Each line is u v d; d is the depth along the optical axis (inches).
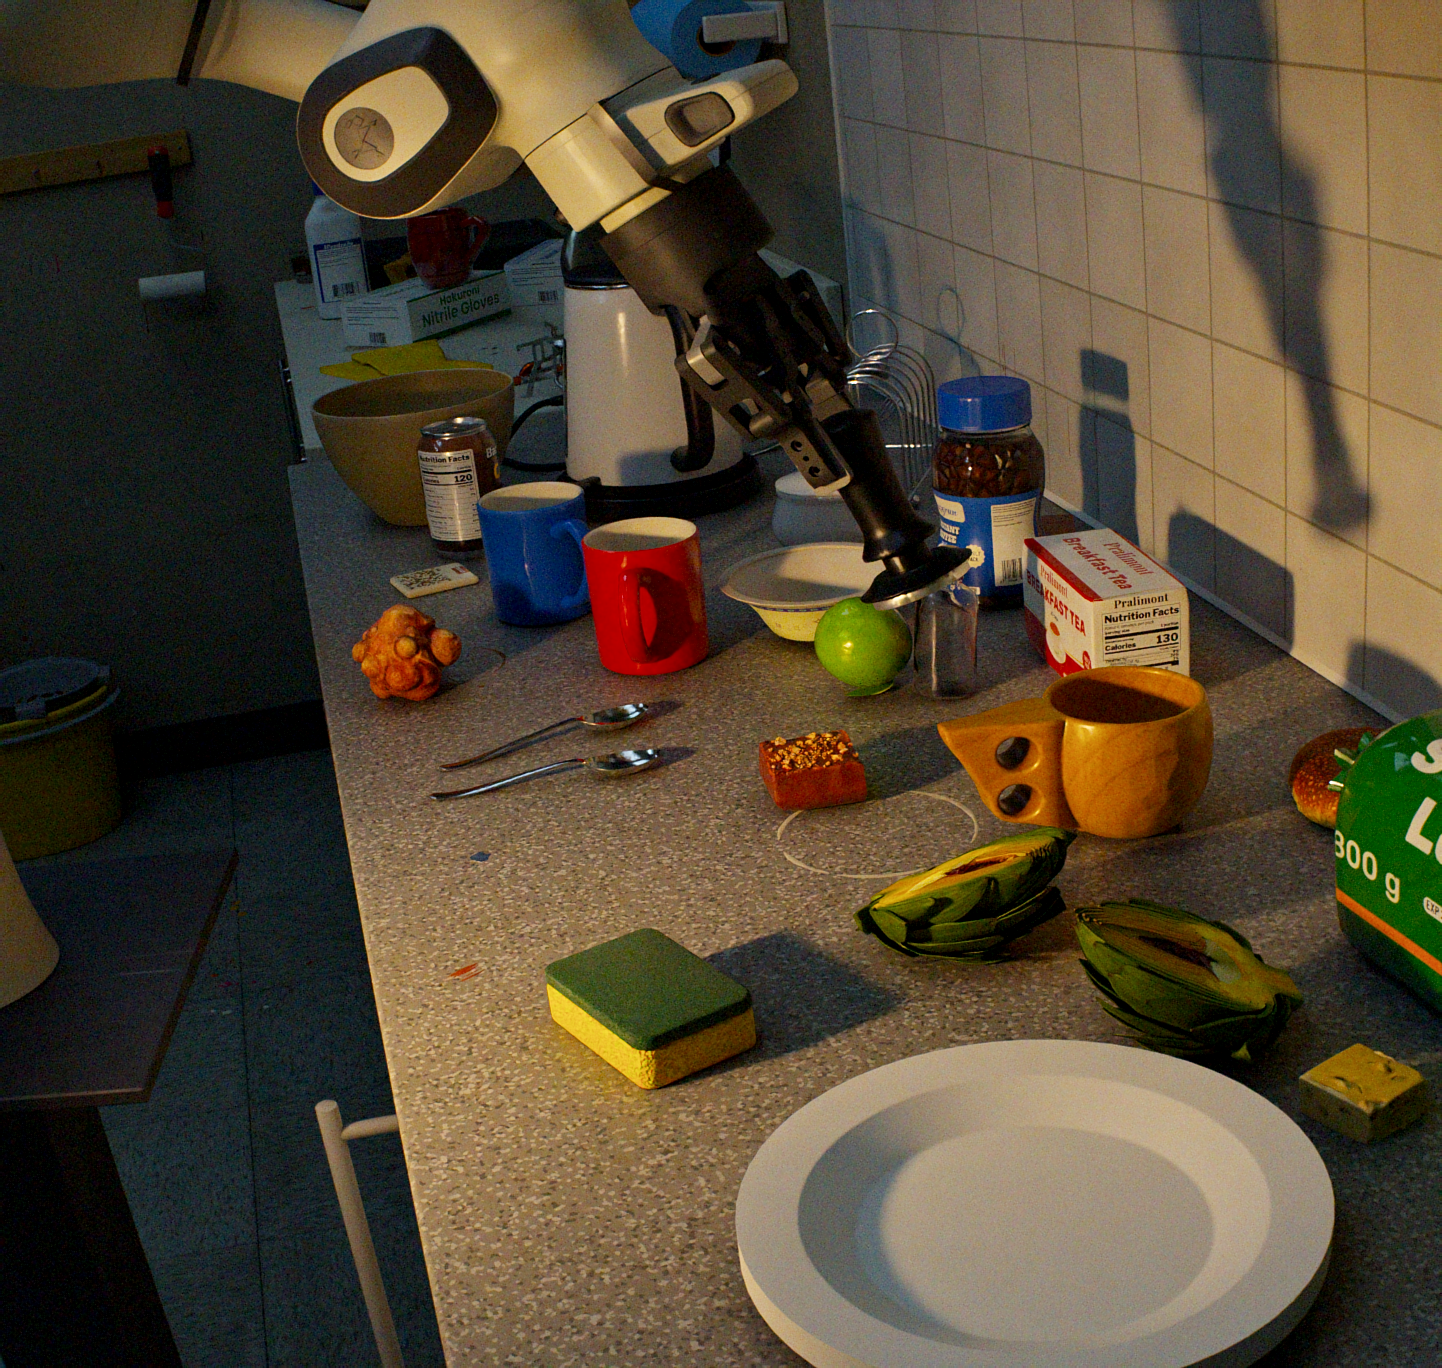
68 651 133.14
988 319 66.61
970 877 35.28
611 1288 28.76
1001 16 59.60
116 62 39.16
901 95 70.35
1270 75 44.53
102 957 51.55
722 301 36.85
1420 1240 27.72
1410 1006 33.73
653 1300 28.42
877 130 73.88
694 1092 33.61
